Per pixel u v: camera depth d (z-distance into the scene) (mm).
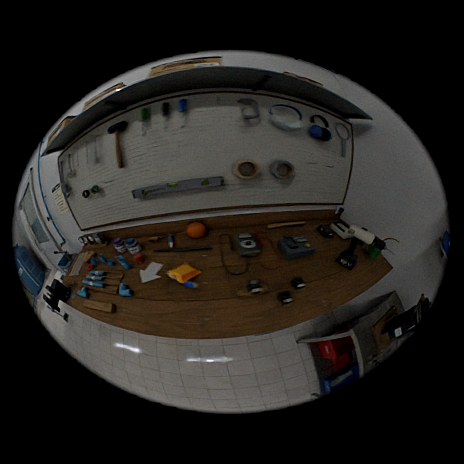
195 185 583
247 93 290
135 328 276
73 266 474
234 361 606
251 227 814
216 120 406
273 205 749
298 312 346
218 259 597
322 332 735
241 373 470
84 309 256
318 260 546
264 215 793
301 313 341
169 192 621
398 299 234
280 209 803
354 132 403
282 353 633
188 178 590
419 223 183
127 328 265
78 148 249
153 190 564
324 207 831
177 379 332
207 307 392
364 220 654
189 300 416
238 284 477
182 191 630
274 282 473
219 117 396
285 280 475
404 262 292
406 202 265
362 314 490
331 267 497
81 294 303
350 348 294
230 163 568
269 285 463
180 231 791
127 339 643
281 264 550
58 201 417
